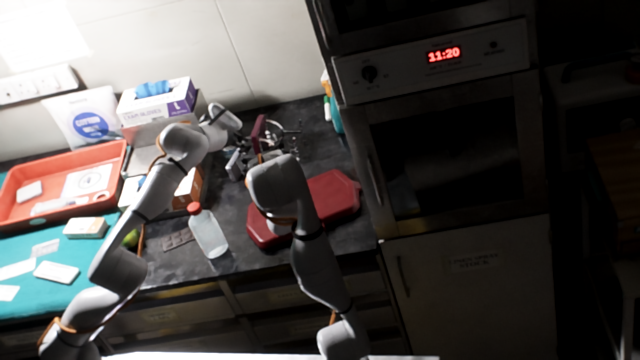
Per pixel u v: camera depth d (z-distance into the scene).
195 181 2.214
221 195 2.227
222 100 2.523
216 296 2.073
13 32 2.338
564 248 2.412
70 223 2.262
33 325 2.177
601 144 1.849
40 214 2.283
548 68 2.183
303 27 2.325
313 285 1.438
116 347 2.261
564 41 2.360
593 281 2.155
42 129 2.613
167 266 2.052
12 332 2.187
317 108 2.442
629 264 1.732
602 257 2.210
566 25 2.319
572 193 2.535
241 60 2.411
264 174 1.340
